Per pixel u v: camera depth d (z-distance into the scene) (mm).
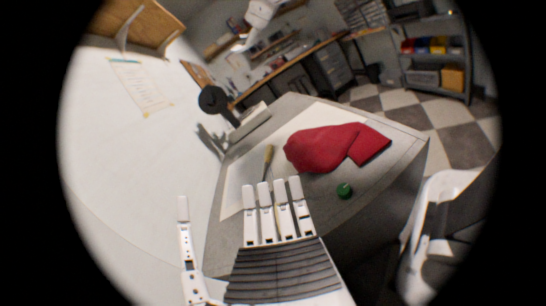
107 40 204
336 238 182
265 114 709
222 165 612
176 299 58
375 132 236
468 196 106
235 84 2168
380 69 1700
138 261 60
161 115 419
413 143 171
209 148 628
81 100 113
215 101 632
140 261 61
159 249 161
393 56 1320
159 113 412
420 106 940
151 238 163
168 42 607
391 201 188
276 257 82
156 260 77
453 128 570
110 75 219
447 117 654
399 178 162
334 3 1332
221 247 235
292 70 2282
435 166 560
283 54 2143
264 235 120
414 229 268
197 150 527
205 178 466
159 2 792
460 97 559
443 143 591
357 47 1753
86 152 110
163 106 453
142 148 273
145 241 147
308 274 62
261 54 2010
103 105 181
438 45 608
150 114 362
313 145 309
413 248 223
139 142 271
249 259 82
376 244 325
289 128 493
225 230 274
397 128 216
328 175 245
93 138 135
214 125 851
